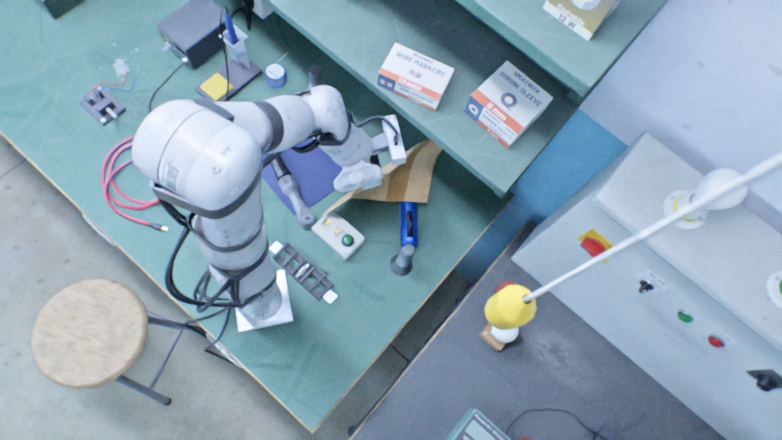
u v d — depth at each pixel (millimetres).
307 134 731
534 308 290
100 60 1353
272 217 1262
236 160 486
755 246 854
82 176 1243
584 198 960
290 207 1272
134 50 1375
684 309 991
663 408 1262
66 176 1239
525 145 888
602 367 1280
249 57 1407
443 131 879
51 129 1274
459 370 1238
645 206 856
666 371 1213
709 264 834
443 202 1327
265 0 939
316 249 1247
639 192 864
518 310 283
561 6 584
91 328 1411
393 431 1176
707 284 821
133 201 1230
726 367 1035
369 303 1218
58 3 1351
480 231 1311
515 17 594
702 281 822
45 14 1381
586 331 1306
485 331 1253
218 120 506
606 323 1244
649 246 847
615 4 555
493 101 851
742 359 981
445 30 951
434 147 1274
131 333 1418
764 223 871
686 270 827
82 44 1363
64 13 1385
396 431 1176
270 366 1146
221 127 498
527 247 1241
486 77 926
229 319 1170
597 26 572
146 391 1663
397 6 957
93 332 1408
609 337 1286
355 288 1226
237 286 757
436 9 965
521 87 867
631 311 1128
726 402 1131
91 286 1448
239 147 491
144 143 484
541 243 1182
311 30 918
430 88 863
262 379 1135
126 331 1418
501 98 855
